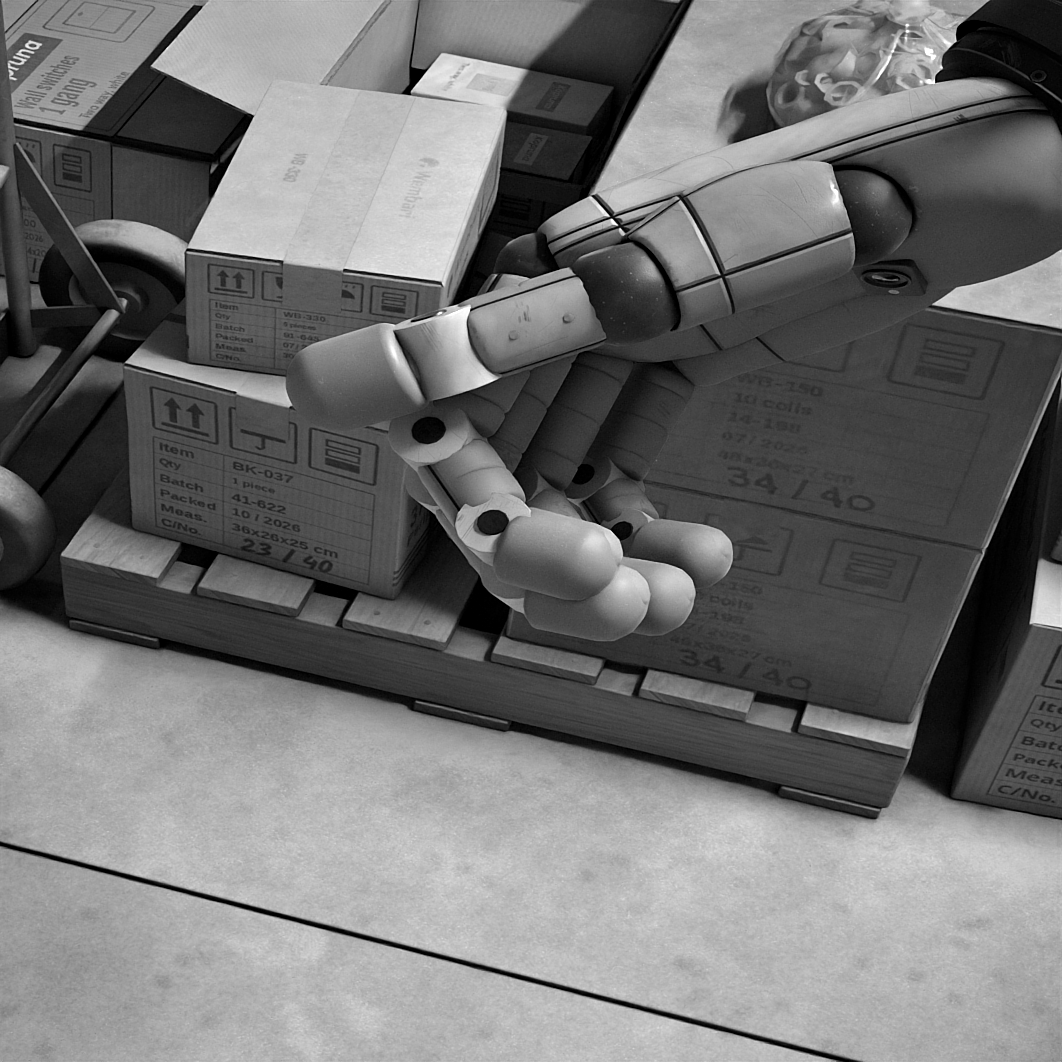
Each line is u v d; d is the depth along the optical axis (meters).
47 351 2.563
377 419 0.510
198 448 2.050
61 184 2.528
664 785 2.124
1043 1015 1.949
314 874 2.034
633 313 0.500
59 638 2.237
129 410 2.042
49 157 2.505
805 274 0.508
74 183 2.521
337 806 2.092
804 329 0.568
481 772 2.128
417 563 2.148
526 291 0.504
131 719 2.162
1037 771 2.059
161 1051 1.894
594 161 2.644
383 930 1.991
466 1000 1.941
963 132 0.507
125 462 2.430
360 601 2.120
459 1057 1.899
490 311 0.502
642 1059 1.903
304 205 1.933
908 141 0.509
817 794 2.101
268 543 2.120
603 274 0.499
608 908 2.017
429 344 0.502
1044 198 0.515
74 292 2.500
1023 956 1.994
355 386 0.502
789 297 0.553
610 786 2.121
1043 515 2.008
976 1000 1.958
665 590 0.539
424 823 2.081
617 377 0.574
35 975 1.945
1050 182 0.513
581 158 2.495
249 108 2.320
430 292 1.872
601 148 2.655
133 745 2.138
